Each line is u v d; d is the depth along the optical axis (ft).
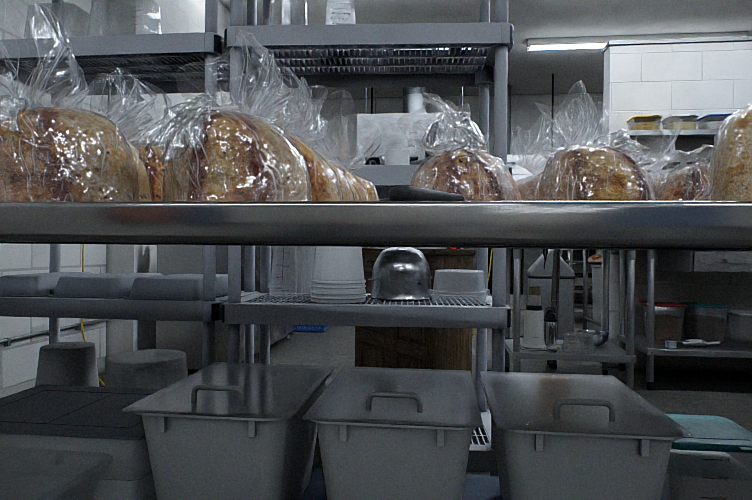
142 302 5.912
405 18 19.249
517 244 1.684
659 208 1.624
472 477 4.247
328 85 7.097
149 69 6.920
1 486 3.540
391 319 5.575
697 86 12.590
